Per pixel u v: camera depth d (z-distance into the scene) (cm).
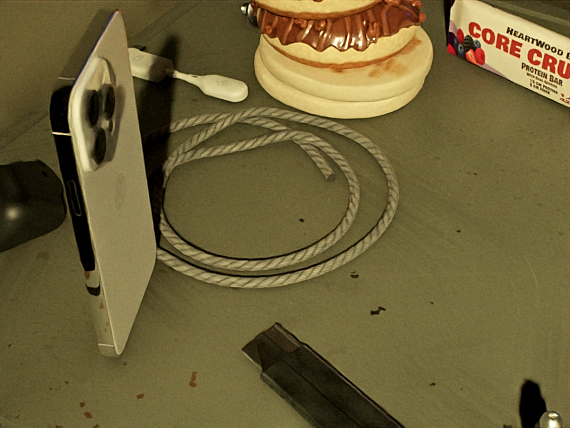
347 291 49.0
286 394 44.0
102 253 42.0
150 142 58.2
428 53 59.7
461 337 46.6
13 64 61.5
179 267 50.0
